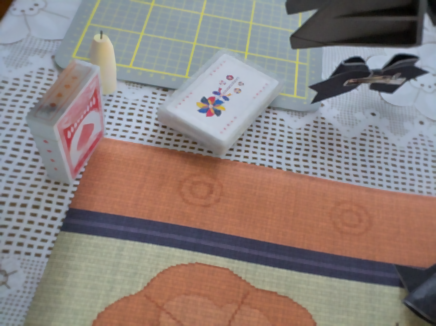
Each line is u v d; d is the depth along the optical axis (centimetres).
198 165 36.5
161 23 44.5
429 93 45.4
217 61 39.8
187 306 30.4
